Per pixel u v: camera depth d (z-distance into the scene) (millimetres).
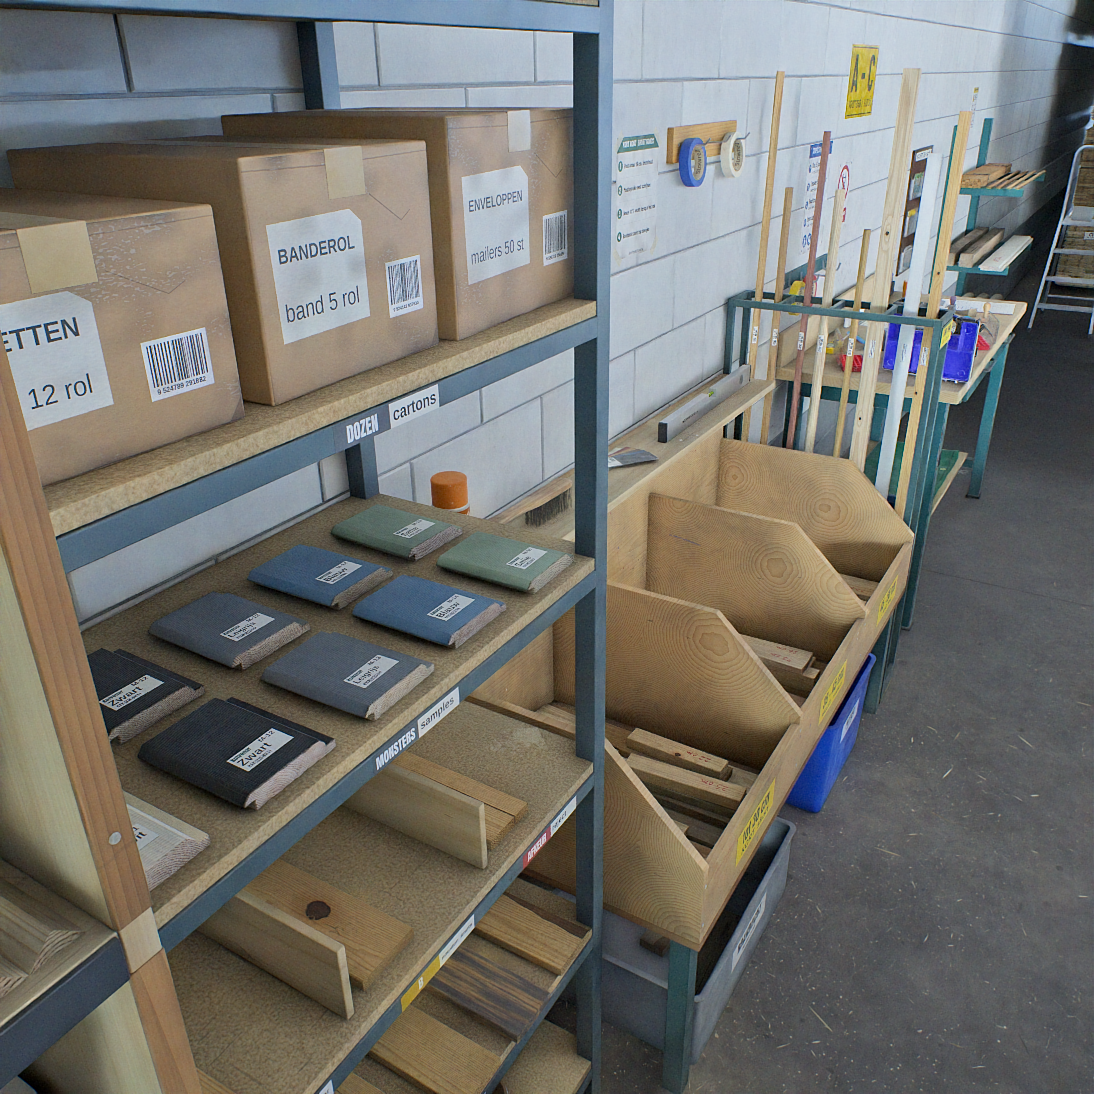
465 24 874
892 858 2460
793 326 3333
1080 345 6975
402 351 963
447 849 1336
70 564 650
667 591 2667
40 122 1033
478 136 984
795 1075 1931
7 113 1002
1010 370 6422
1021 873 2408
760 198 2893
